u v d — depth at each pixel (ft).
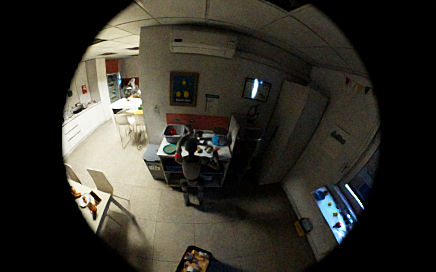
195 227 4.365
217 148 5.310
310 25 1.503
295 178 6.097
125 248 2.396
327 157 4.096
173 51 3.552
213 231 4.338
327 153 4.123
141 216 4.035
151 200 4.968
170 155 4.426
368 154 2.151
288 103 4.910
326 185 3.861
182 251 3.224
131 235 3.039
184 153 4.692
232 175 7.691
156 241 3.275
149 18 2.230
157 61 3.878
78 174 3.959
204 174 6.146
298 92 4.203
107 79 9.039
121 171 5.799
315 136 4.955
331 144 3.926
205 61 4.288
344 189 2.981
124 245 2.488
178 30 2.907
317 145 4.787
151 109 5.077
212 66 4.460
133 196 4.769
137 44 5.504
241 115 5.657
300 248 3.375
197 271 1.963
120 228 3.058
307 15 1.203
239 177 6.617
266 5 1.427
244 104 5.736
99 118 8.933
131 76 14.239
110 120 10.627
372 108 1.879
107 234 2.466
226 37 3.323
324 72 3.998
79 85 5.774
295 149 5.510
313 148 5.040
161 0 1.359
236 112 5.938
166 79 4.430
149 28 2.917
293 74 4.870
